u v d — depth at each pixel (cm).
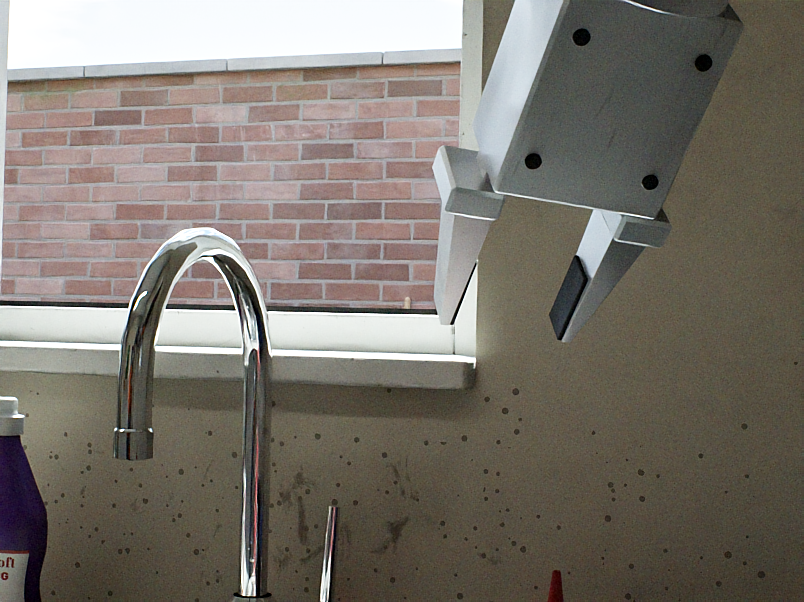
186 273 529.9
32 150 553.7
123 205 539.6
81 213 545.6
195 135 530.3
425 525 109.8
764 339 101.8
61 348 118.8
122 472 118.7
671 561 103.5
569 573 106.0
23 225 554.1
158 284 89.3
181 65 529.7
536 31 47.6
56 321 135.6
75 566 119.9
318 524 112.7
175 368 115.1
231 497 115.3
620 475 104.9
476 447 108.6
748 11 102.8
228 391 115.7
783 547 100.9
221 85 527.7
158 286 89.3
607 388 105.4
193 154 530.6
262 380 105.1
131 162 539.0
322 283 511.9
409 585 110.1
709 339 103.1
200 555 116.1
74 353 118.3
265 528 105.2
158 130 535.6
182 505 116.8
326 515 112.5
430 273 498.4
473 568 108.4
